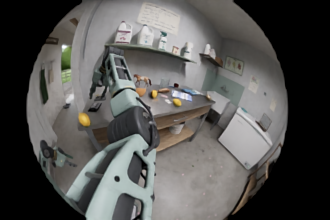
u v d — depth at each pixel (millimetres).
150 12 520
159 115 542
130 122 131
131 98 172
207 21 822
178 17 671
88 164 65
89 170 61
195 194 576
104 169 58
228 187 491
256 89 882
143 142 115
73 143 833
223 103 1453
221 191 484
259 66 596
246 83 1138
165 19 652
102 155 98
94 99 517
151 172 88
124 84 190
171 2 442
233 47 1109
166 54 893
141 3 375
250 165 555
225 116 1850
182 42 975
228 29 708
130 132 126
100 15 290
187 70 1326
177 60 1125
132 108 159
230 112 1699
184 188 685
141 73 988
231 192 361
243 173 583
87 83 691
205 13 606
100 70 270
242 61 1041
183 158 1132
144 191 54
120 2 258
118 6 301
